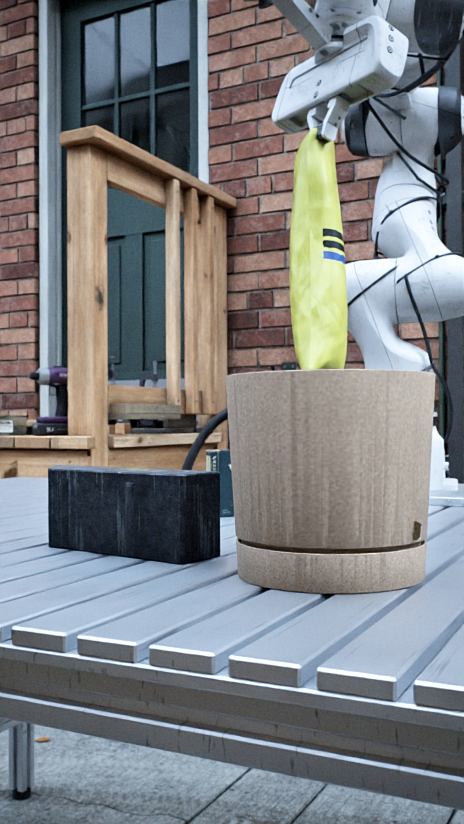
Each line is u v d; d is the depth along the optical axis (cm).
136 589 62.0
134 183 268.4
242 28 325.7
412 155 144.8
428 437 63.5
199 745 46.1
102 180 252.9
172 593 60.6
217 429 317.2
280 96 104.6
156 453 278.3
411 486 61.5
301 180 96.7
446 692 39.0
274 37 318.4
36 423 257.0
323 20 95.8
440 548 81.1
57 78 381.2
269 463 61.2
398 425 60.4
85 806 183.1
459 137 142.8
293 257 95.7
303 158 97.1
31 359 374.2
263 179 320.1
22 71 377.2
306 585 60.2
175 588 62.3
